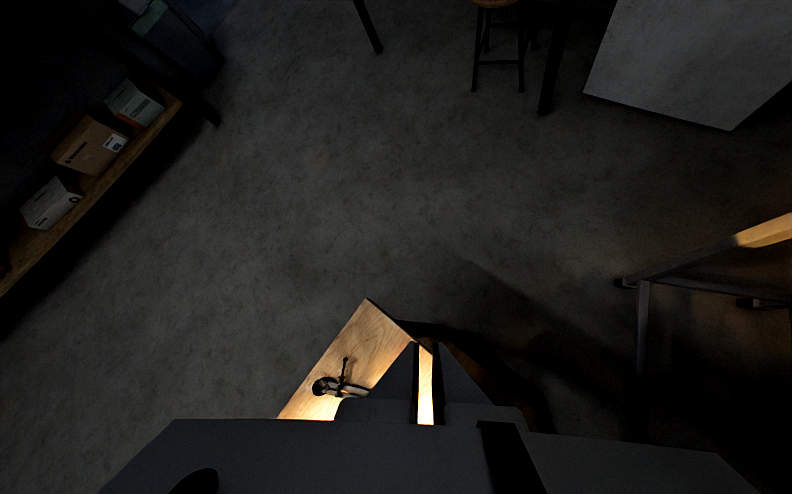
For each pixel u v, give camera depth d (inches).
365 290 60.44
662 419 42.54
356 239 64.51
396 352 23.71
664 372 43.77
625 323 46.48
